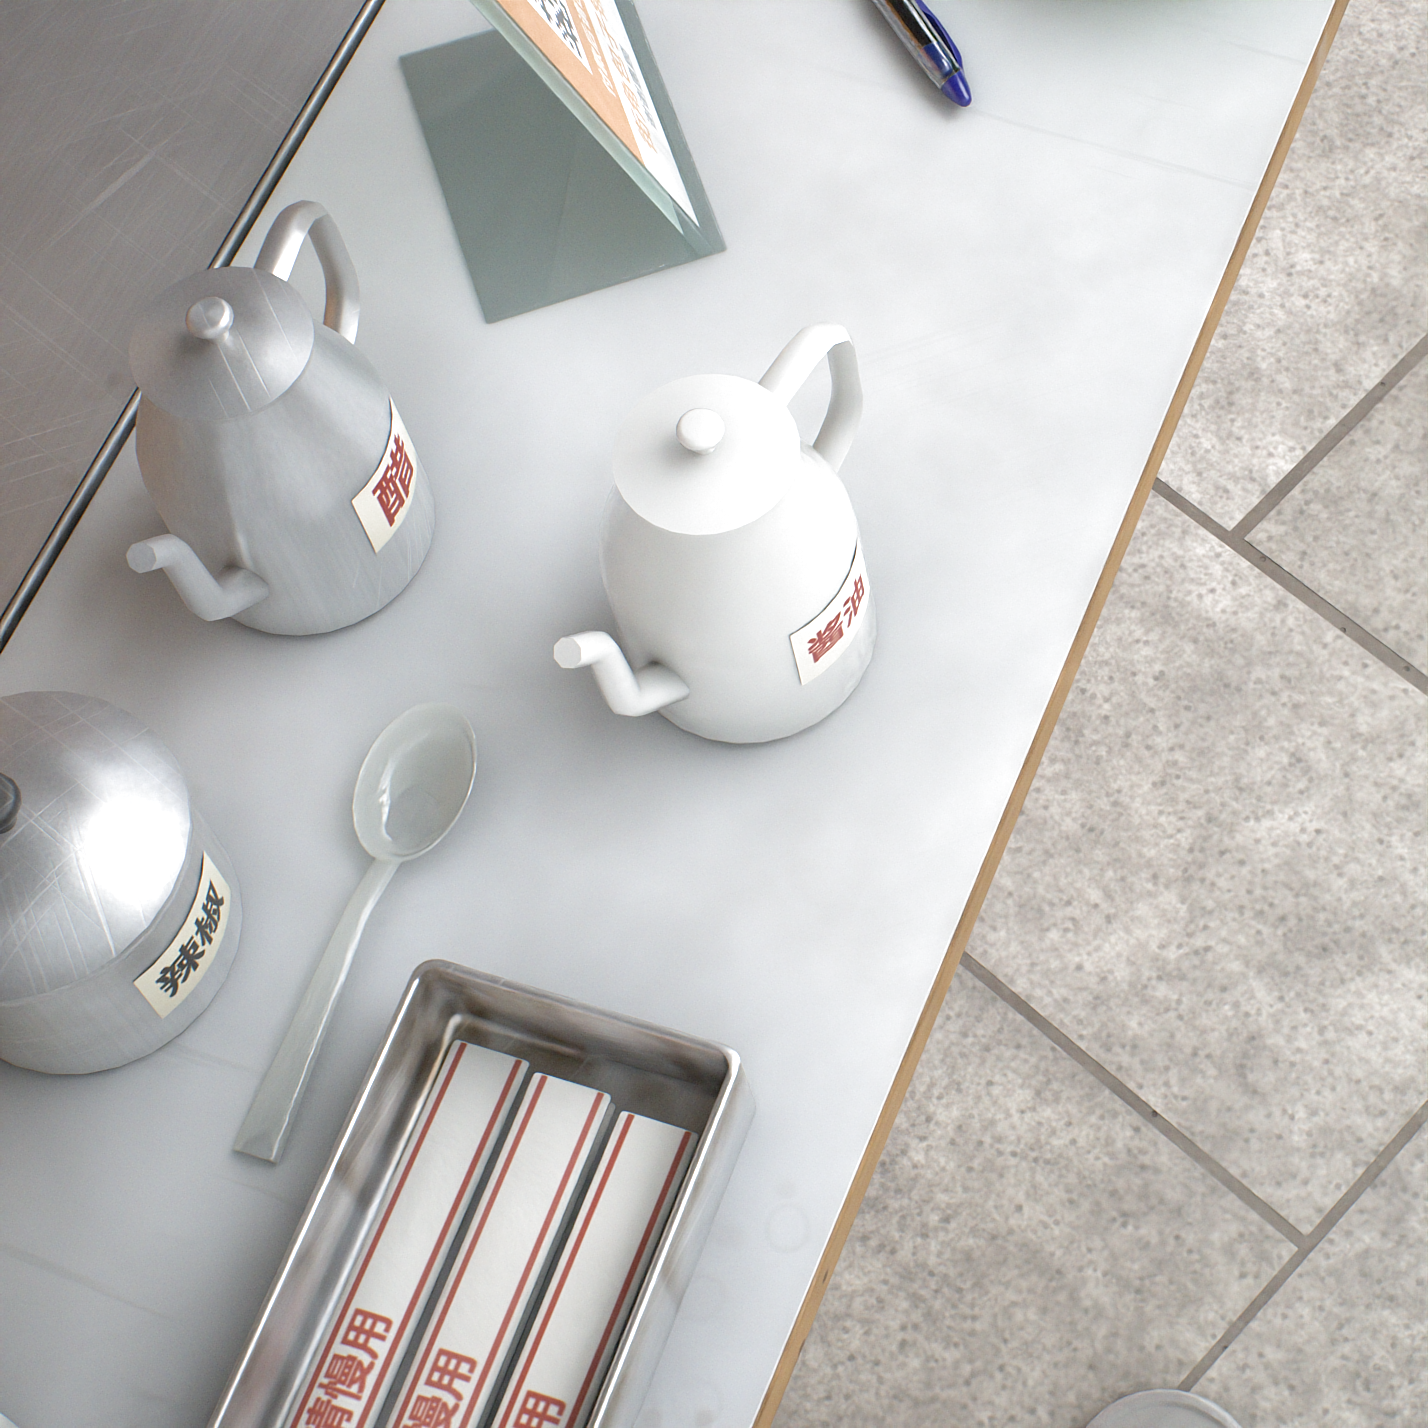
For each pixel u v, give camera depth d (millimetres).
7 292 932
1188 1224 1576
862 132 958
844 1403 1536
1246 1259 1567
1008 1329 1552
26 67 973
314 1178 803
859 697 866
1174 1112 1604
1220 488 1780
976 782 853
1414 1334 1548
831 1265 802
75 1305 788
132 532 895
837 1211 796
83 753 782
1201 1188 1585
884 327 924
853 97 964
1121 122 958
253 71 970
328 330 836
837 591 817
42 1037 790
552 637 876
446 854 845
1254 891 1662
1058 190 946
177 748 862
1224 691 1718
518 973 829
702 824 848
